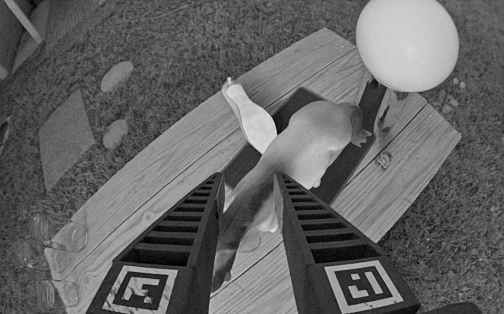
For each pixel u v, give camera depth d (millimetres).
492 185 1215
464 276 1058
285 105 647
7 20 2626
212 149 622
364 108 528
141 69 1846
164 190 593
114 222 572
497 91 1498
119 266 63
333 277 64
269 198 161
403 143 584
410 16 282
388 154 521
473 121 1412
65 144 1656
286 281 493
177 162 618
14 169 1656
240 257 520
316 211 104
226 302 485
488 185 1199
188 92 1668
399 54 318
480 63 1611
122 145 1571
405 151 575
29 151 1681
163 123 1590
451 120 1428
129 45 2035
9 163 1715
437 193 1261
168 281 60
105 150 1578
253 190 151
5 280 1223
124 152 1551
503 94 1484
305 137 184
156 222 90
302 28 1845
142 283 58
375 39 334
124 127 1626
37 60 2441
